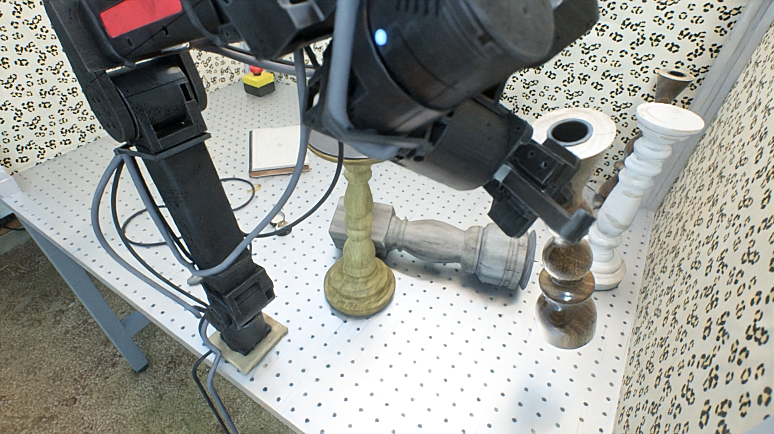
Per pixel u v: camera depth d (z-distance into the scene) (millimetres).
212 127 1093
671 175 803
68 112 949
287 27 165
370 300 628
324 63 208
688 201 639
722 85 682
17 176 899
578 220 193
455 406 543
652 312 570
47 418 1262
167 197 411
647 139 553
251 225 796
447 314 647
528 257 630
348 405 532
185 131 379
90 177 903
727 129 598
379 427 512
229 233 453
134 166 408
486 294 680
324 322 630
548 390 555
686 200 653
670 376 414
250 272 492
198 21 220
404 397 543
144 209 816
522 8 141
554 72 854
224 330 519
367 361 581
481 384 559
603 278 682
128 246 489
